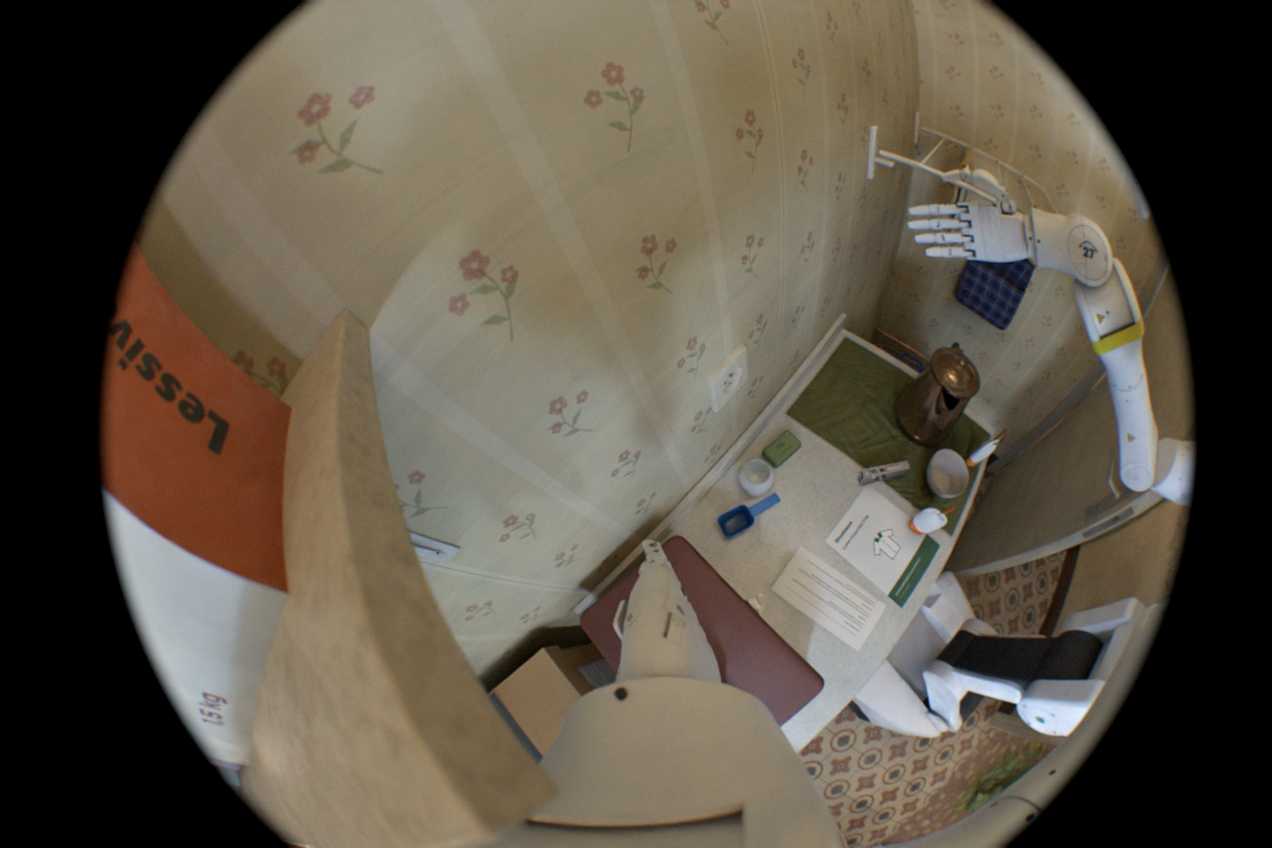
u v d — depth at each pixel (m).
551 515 0.345
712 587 0.423
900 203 0.668
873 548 0.503
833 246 0.471
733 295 0.349
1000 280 0.579
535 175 0.145
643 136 0.167
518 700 0.402
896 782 0.585
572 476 0.333
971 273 0.662
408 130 0.084
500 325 0.190
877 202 0.522
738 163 0.232
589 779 0.054
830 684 0.412
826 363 0.712
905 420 0.559
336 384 0.070
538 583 0.412
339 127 0.058
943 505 0.488
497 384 0.213
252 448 0.051
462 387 0.194
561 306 0.214
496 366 0.205
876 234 0.624
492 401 0.217
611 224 0.199
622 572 0.572
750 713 0.073
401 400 0.166
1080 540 0.268
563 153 0.146
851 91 0.246
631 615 0.139
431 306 0.151
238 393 0.052
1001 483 0.948
